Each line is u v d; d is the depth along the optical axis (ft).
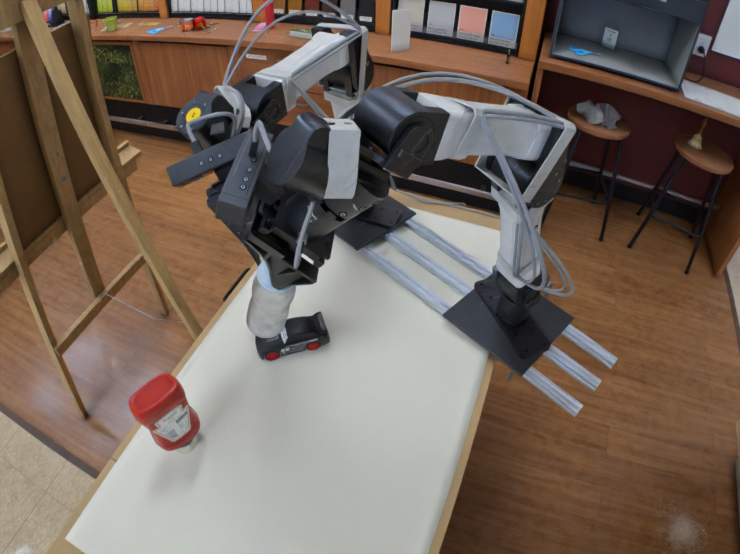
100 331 6.495
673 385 5.834
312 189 1.414
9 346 6.231
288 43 7.499
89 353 6.215
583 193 8.925
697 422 5.403
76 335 4.635
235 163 1.553
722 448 5.099
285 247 1.705
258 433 2.550
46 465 5.000
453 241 3.663
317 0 7.933
